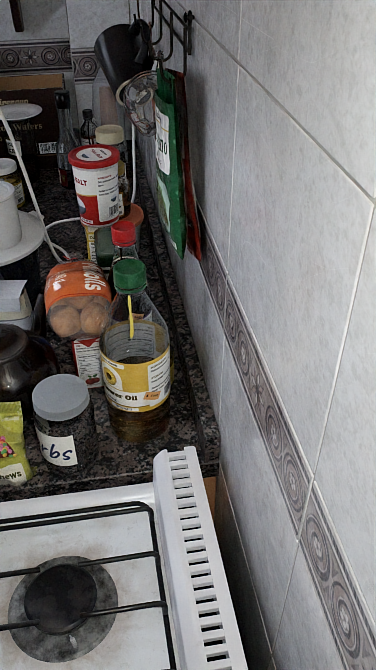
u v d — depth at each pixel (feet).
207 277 2.231
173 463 2.187
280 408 1.428
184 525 1.979
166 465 2.178
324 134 0.988
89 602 1.910
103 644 1.872
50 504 2.260
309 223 1.108
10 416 2.128
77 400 2.168
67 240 3.858
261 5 1.243
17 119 4.131
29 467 2.275
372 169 0.832
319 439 1.177
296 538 1.402
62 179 4.448
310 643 1.378
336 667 1.207
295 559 1.451
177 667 1.817
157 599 1.994
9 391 2.350
